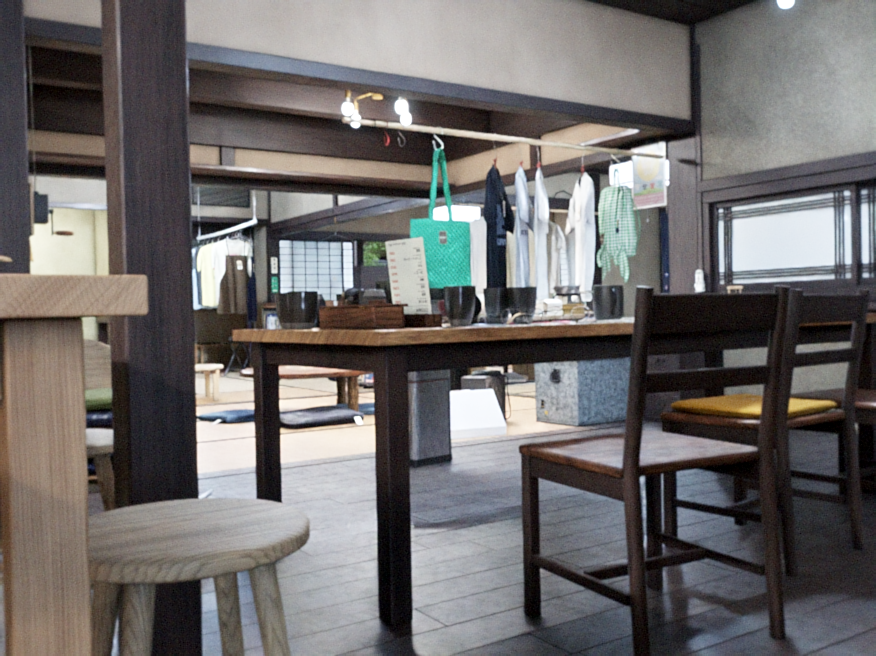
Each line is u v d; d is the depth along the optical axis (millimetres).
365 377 7850
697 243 5340
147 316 1553
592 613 1926
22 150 3254
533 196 8481
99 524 1025
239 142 6798
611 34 4981
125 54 1532
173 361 1579
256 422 2435
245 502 1128
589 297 4949
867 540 2473
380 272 10803
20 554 662
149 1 1555
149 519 1044
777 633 1750
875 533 2548
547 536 2591
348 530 2716
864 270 4532
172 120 1578
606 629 1827
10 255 3231
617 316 2350
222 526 1001
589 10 4886
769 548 1760
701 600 1996
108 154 1606
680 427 2409
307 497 3223
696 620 1869
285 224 10645
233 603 1121
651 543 2074
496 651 1722
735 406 2339
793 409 2281
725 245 5219
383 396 1876
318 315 2498
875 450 3073
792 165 4763
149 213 1555
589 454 1769
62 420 679
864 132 4430
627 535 1604
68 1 3370
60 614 678
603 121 4966
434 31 4309
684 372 1633
